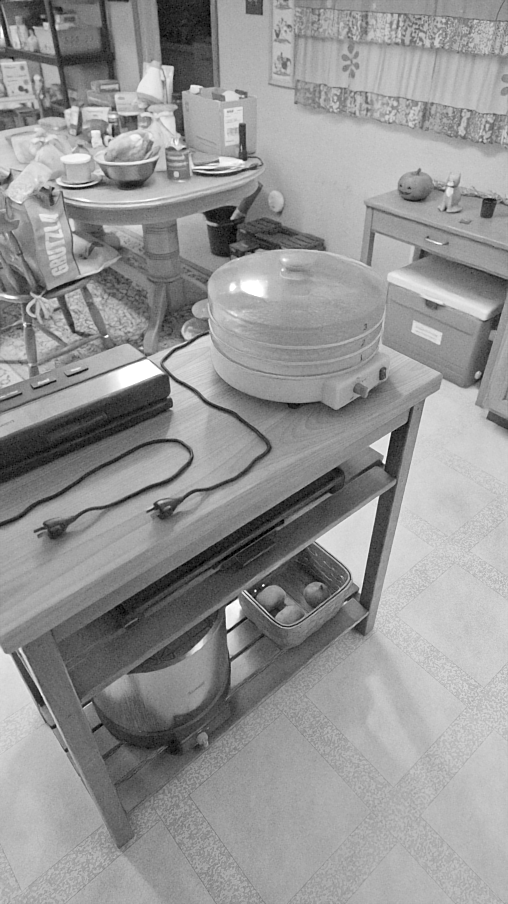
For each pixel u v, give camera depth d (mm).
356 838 1313
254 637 1556
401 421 1172
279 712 1533
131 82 4265
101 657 968
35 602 748
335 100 2916
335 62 2816
